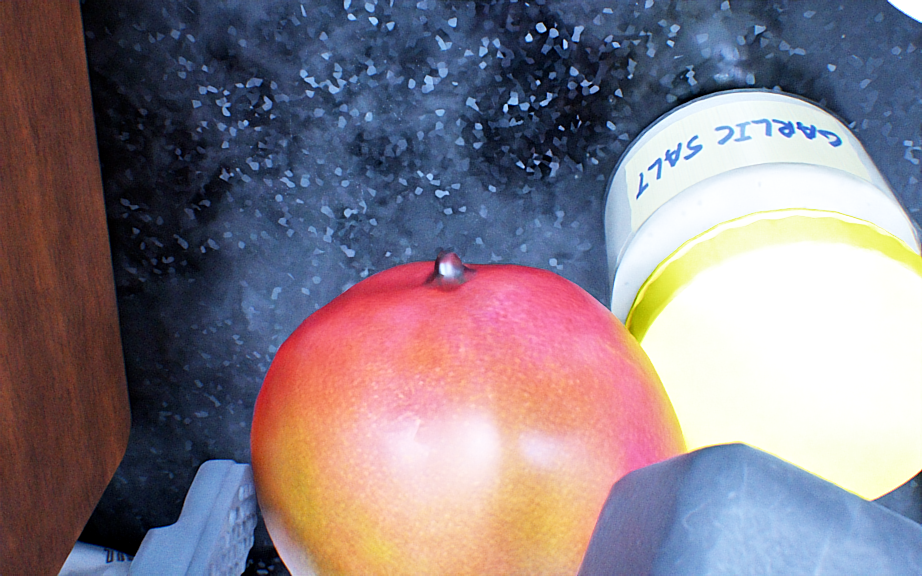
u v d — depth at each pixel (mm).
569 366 208
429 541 198
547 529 198
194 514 202
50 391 352
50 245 343
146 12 350
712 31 334
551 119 353
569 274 381
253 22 348
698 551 57
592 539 76
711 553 57
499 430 197
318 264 390
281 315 402
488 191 368
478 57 346
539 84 348
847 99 340
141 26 353
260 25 348
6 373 320
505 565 197
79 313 370
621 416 210
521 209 370
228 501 207
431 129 360
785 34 332
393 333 211
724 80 341
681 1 330
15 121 312
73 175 356
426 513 197
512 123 355
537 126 355
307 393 213
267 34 349
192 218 386
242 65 356
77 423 377
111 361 404
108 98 367
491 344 206
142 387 426
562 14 336
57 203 345
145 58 358
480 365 203
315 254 388
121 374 416
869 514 59
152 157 376
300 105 360
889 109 340
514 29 340
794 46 333
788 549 57
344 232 382
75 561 430
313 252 388
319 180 373
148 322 410
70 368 367
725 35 334
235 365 416
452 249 381
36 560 352
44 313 342
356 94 356
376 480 201
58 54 336
